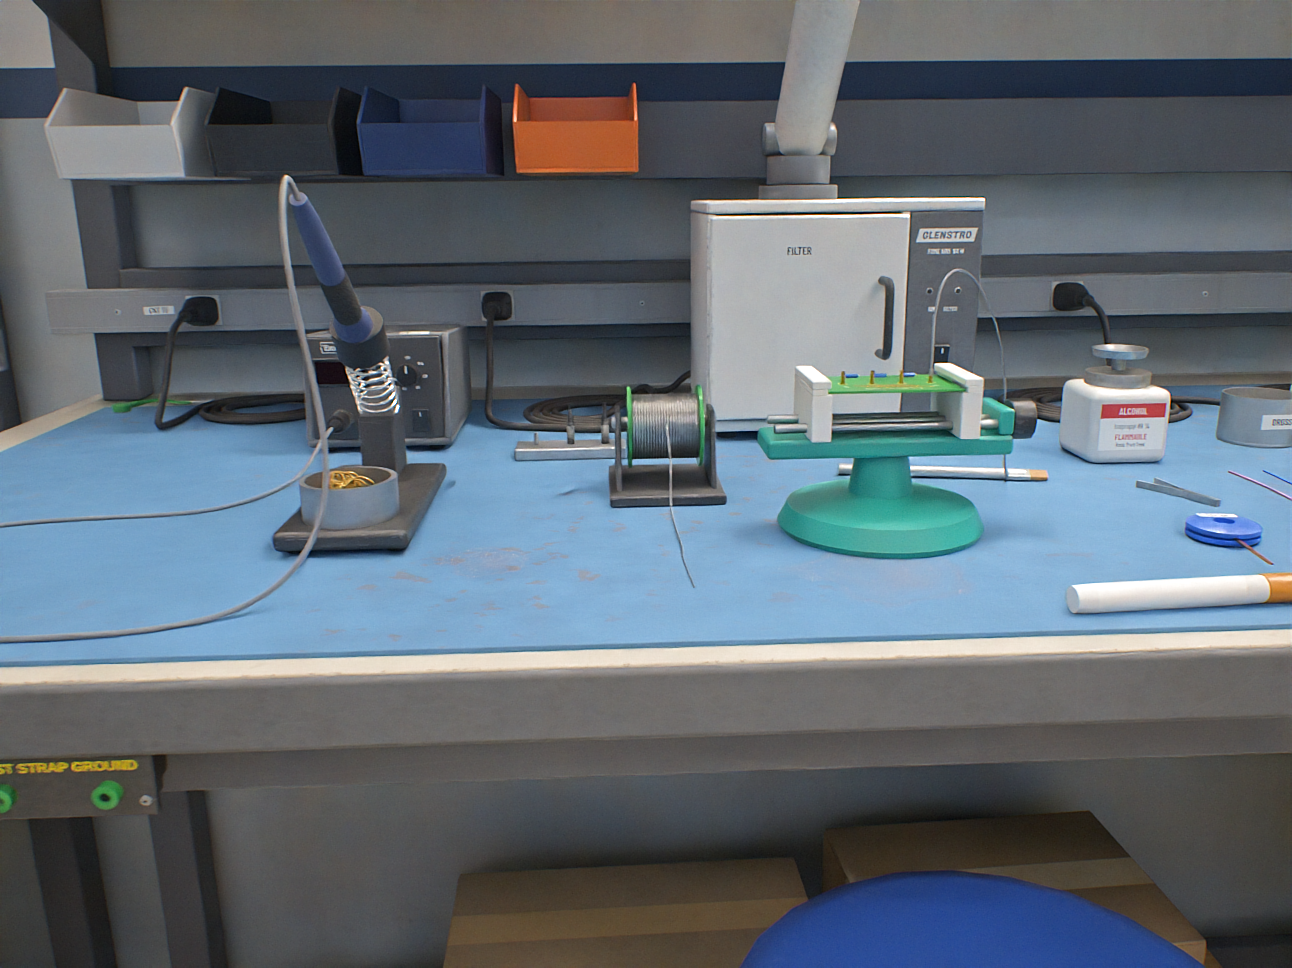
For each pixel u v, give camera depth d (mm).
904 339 895
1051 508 705
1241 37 1148
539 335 1138
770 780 1358
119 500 752
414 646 500
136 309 1081
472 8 1107
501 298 1067
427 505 696
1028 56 1144
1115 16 1137
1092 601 523
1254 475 780
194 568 610
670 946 1148
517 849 1367
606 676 483
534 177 1082
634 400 735
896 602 546
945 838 1266
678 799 1359
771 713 491
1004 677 492
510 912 1206
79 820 1273
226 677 478
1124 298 1123
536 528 676
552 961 1128
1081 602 523
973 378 619
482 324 1100
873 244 864
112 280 1113
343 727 484
